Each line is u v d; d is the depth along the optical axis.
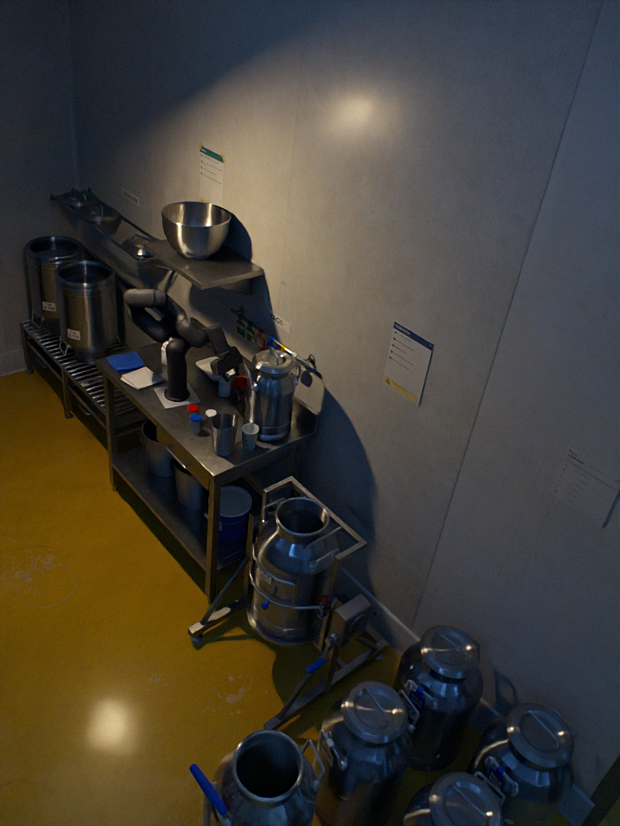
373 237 2.778
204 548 3.569
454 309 2.575
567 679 2.701
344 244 2.916
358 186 2.756
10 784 2.767
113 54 3.862
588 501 2.379
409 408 2.916
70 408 4.674
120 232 4.451
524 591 2.733
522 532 2.650
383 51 2.468
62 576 3.624
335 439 3.374
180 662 3.292
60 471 4.267
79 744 2.926
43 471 4.251
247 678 3.263
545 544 2.583
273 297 3.410
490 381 2.549
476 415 2.651
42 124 4.355
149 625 3.440
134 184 4.124
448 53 2.274
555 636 2.681
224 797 2.211
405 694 2.692
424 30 2.316
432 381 2.769
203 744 2.984
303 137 2.910
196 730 3.031
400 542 3.232
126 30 3.689
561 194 2.125
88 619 3.429
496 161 2.259
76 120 4.447
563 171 2.098
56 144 4.472
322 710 3.173
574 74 1.987
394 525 3.228
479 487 2.749
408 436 2.973
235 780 2.158
